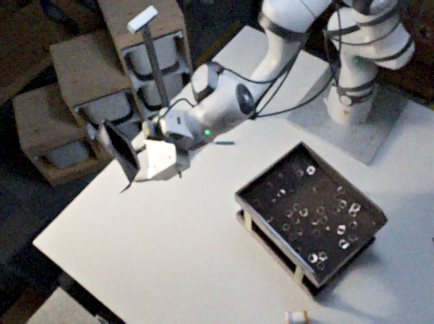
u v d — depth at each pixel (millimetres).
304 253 1145
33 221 2405
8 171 2588
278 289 1238
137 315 1225
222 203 1391
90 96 2066
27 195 2494
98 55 2143
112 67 2094
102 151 2533
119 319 2101
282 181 1262
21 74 2713
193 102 1616
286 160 1288
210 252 1308
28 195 2494
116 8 1948
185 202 1401
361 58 1269
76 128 2220
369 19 1097
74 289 1805
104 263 1310
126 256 1318
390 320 1177
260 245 1310
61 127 2230
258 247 1307
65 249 1342
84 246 1343
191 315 1216
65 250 1340
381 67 2729
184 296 1244
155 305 1236
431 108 2639
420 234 1298
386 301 1203
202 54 2997
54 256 1332
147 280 1275
